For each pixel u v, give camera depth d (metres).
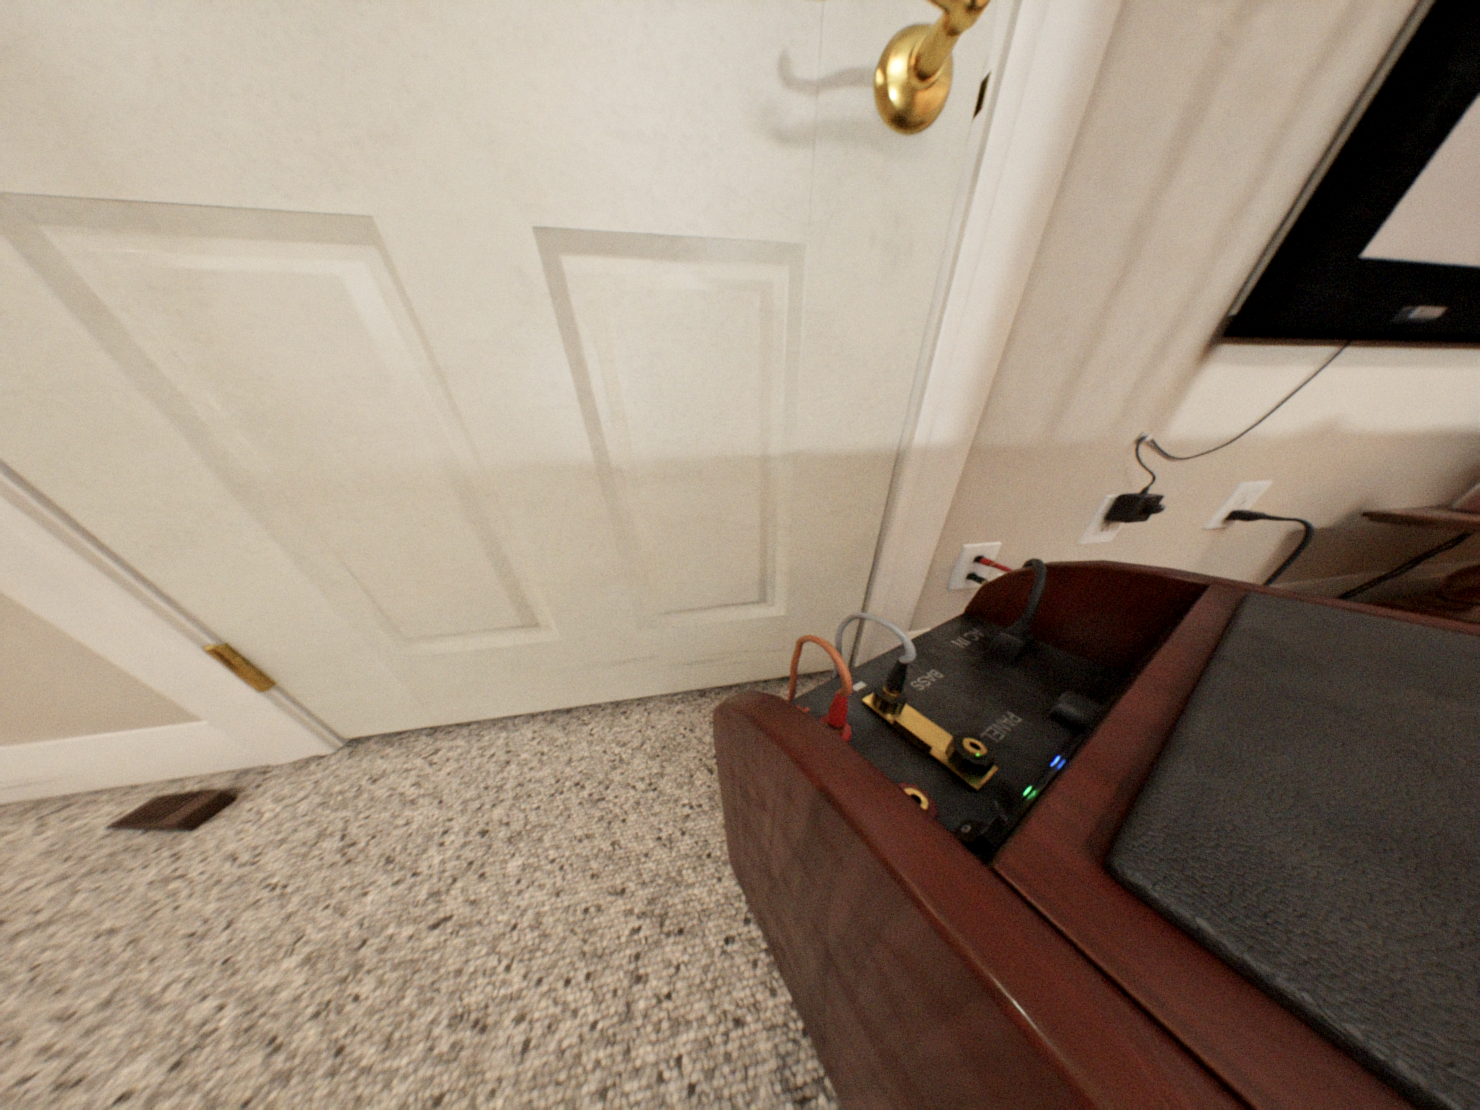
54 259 0.226
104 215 0.219
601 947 0.287
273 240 0.240
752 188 0.259
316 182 0.222
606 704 0.557
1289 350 0.414
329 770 0.455
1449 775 0.082
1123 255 0.325
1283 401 0.449
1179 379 0.409
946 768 0.179
